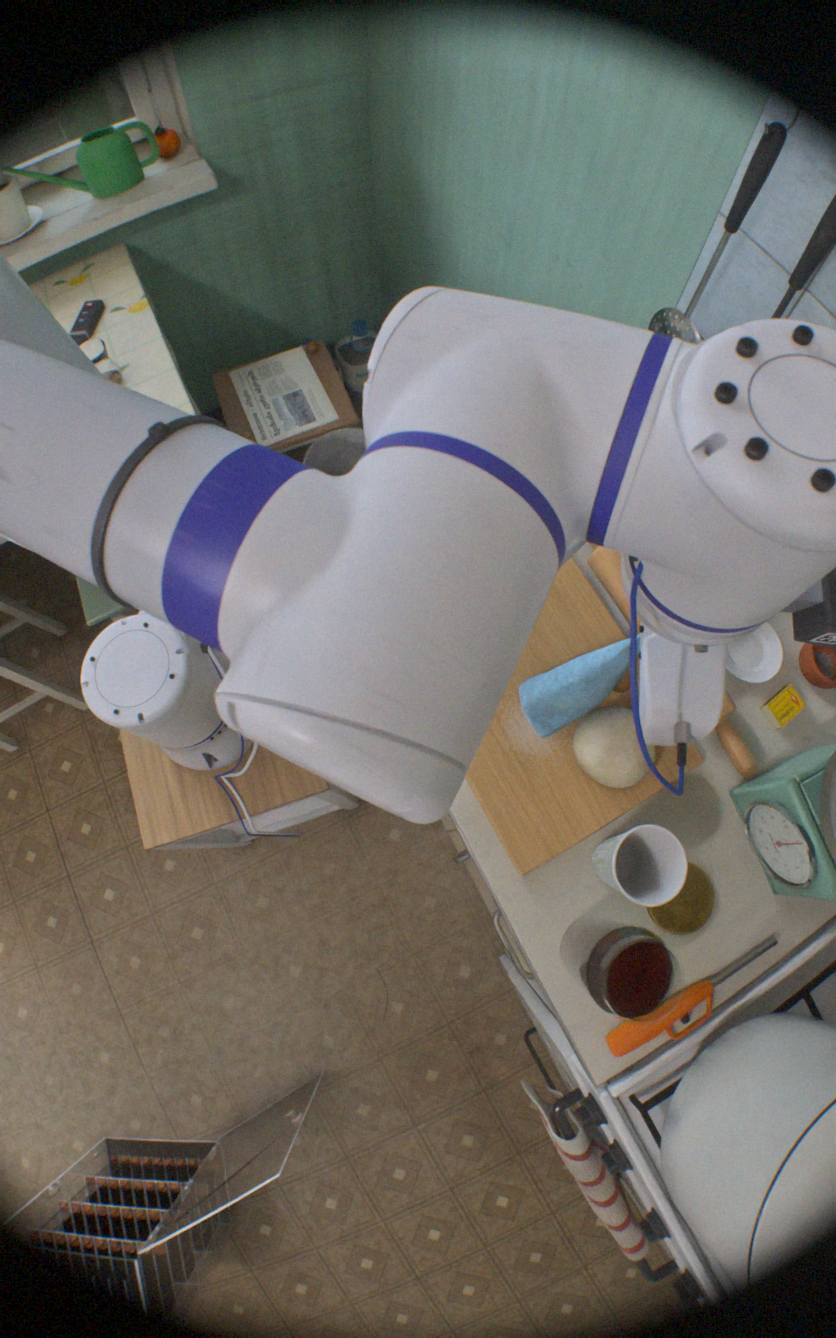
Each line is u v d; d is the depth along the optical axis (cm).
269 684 16.8
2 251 92.8
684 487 19.6
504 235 92.2
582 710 62.9
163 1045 127.1
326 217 128.9
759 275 52.8
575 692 56.2
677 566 23.2
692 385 18.2
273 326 153.6
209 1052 127.0
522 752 63.4
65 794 145.6
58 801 145.0
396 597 17.3
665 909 59.0
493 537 18.6
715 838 62.0
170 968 133.0
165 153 99.0
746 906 59.7
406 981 133.2
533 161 74.5
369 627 17.0
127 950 134.0
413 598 17.4
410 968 134.2
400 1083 125.8
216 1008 130.4
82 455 18.3
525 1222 114.7
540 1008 87.4
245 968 133.5
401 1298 108.1
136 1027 128.2
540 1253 111.9
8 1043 125.0
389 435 20.5
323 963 134.3
